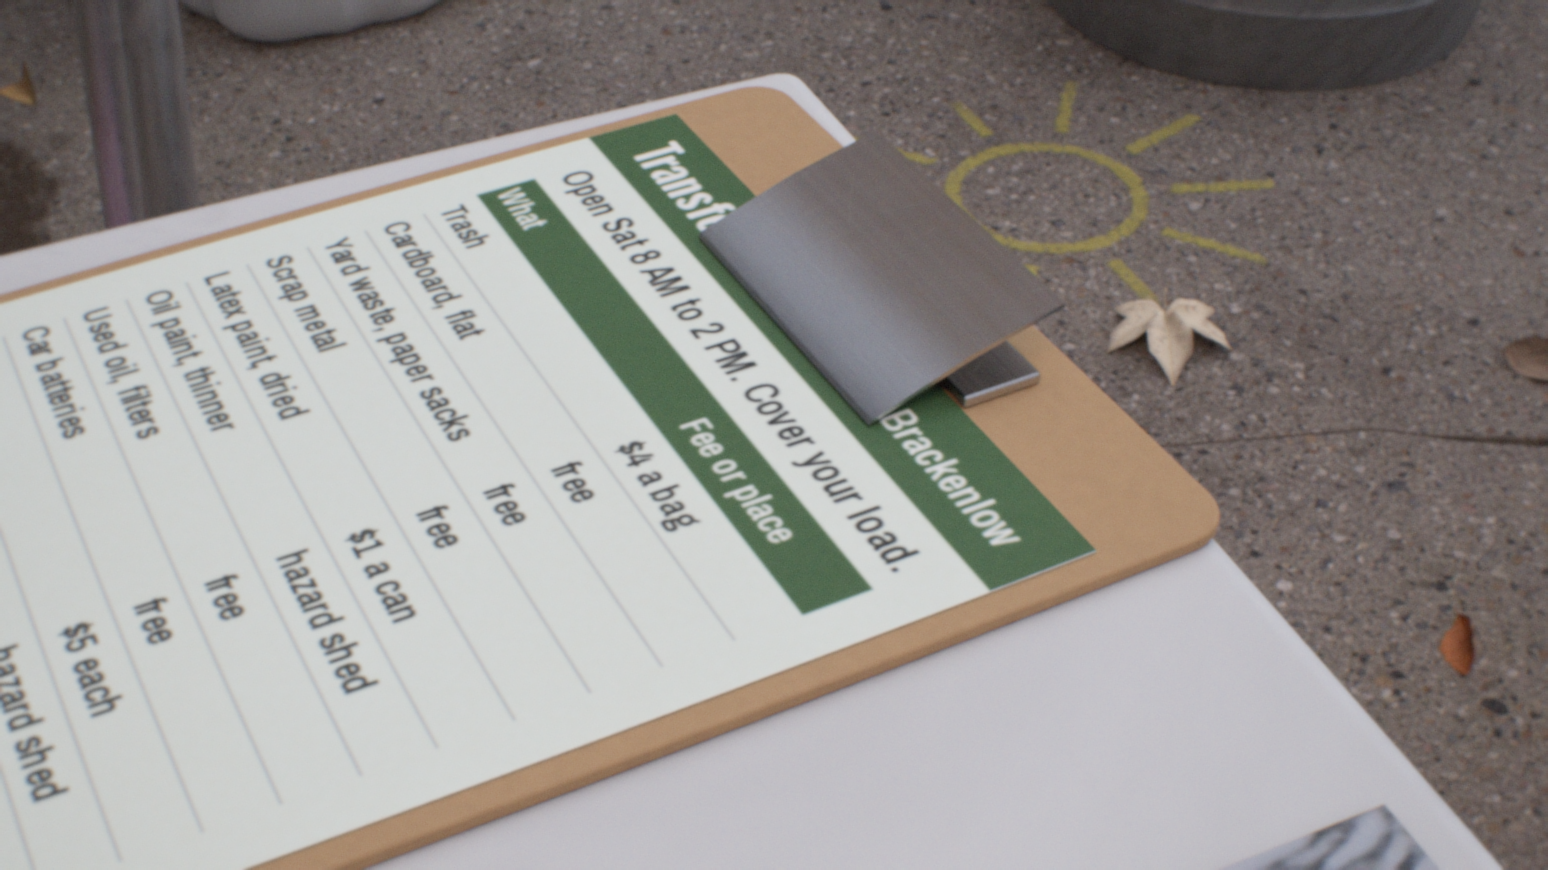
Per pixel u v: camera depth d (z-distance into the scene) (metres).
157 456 0.517
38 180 2.029
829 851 0.427
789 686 0.457
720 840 0.430
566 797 0.439
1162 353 1.772
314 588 0.481
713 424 0.525
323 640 0.468
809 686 0.457
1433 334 1.811
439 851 0.428
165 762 0.440
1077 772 0.443
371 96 2.138
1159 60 2.149
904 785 0.441
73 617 0.474
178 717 0.450
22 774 0.437
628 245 0.585
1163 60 2.146
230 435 0.523
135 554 0.490
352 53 2.207
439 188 0.609
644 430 0.523
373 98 2.135
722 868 0.424
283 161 2.045
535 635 0.469
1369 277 1.877
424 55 2.201
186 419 0.529
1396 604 1.555
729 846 0.429
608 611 0.474
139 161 0.833
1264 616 0.478
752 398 0.532
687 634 0.469
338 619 0.473
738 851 0.428
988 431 0.523
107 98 0.995
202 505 0.503
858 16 2.253
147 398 0.535
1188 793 0.438
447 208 0.600
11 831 0.425
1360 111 2.098
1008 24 2.237
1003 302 0.536
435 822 0.429
